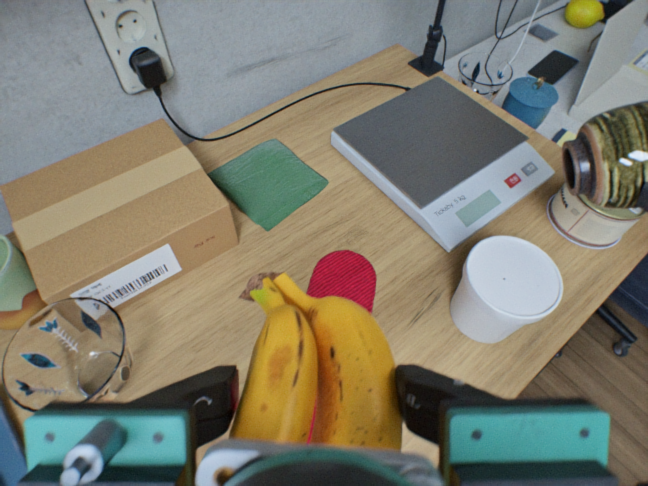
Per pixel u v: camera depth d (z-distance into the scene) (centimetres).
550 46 106.3
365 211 60.0
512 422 10.7
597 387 129.9
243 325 50.1
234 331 49.6
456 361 48.0
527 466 10.6
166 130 55.8
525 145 63.9
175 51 56.9
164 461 10.8
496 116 66.1
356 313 19.4
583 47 106.4
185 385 15.6
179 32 55.5
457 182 58.1
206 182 50.8
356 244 56.8
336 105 73.1
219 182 62.0
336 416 16.7
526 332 50.1
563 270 55.0
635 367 133.5
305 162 65.3
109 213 47.9
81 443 9.6
